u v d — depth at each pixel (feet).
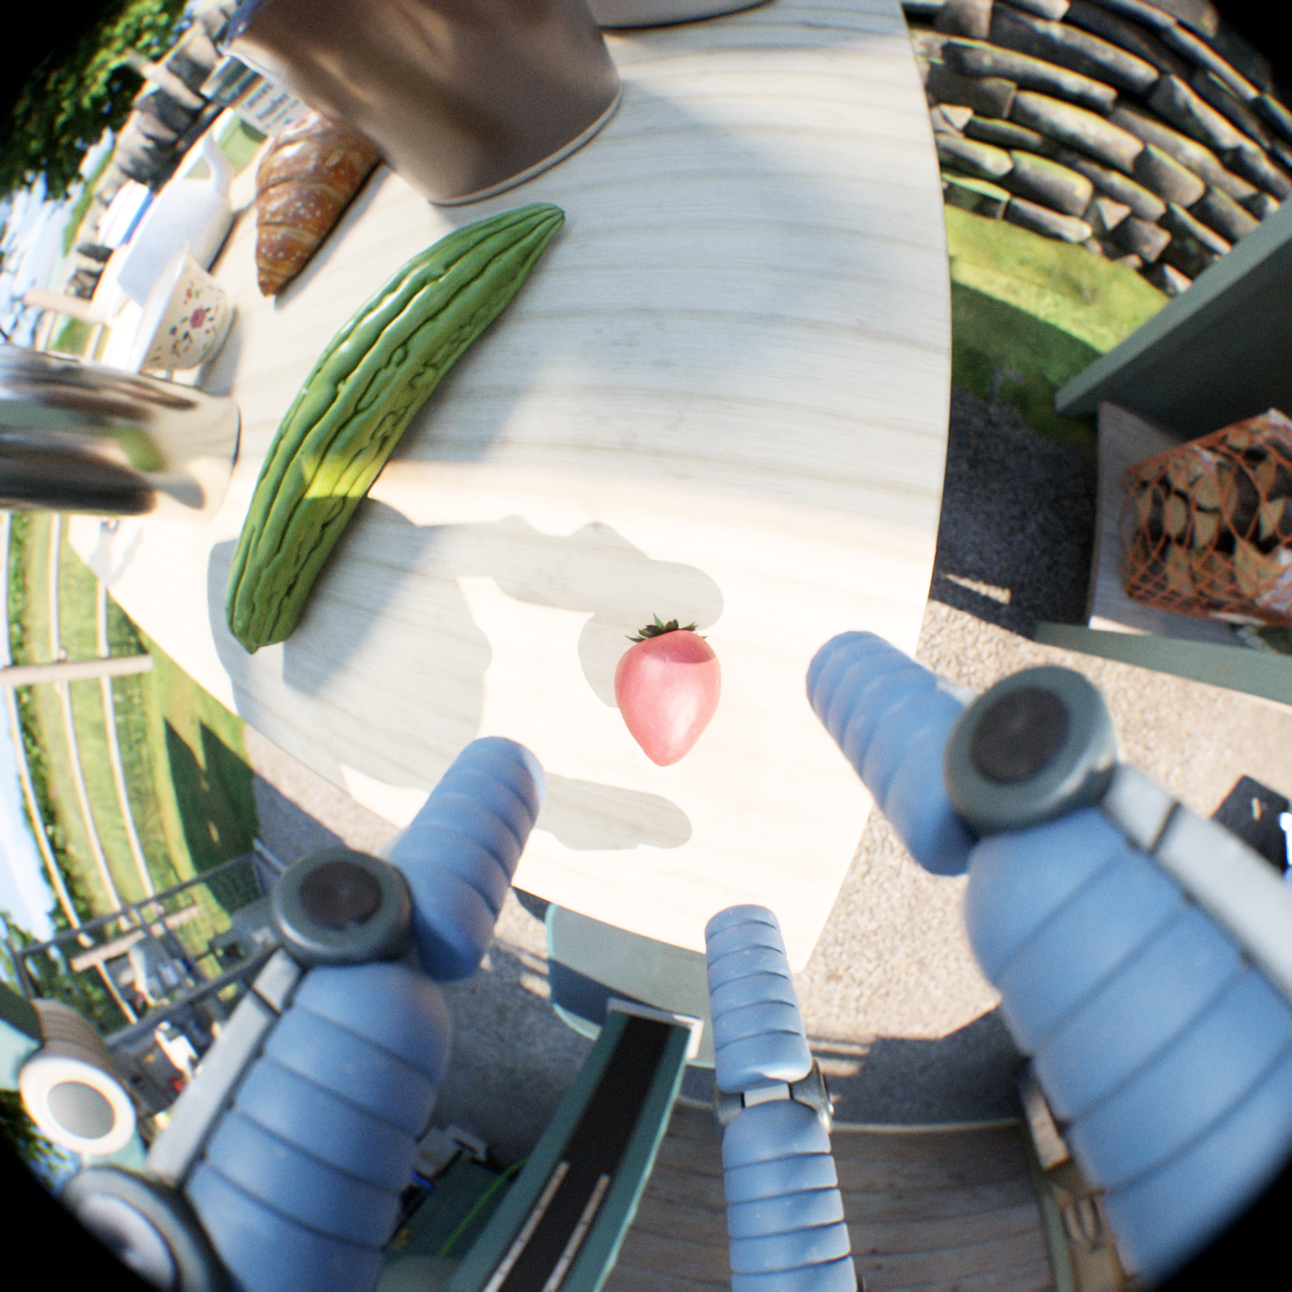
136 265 0.431
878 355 0.314
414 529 0.436
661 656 0.303
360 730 0.477
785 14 0.272
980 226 2.116
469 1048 3.934
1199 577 1.229
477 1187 3.590
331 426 0.329
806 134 0.302
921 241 0.291
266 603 0.403
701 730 0.304
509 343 0.398
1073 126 0.981
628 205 0.358
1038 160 1.434
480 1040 3.851
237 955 3.357
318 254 0.491
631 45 0.335
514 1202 0.887
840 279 0.315
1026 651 2.387
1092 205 1.499
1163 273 1.535
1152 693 2.088
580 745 0.399
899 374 0.311
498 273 0.333
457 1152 4.299
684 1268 1.227
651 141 0.345
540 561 0.399
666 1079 1.744
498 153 0.323
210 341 0.535
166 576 0.662
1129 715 2.155
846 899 2.762
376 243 0.451
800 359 0.331
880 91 0.268
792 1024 0.185
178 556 0.634
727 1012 0.201
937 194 0.278
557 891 0.418
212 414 0.483
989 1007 2.441
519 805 0.199
